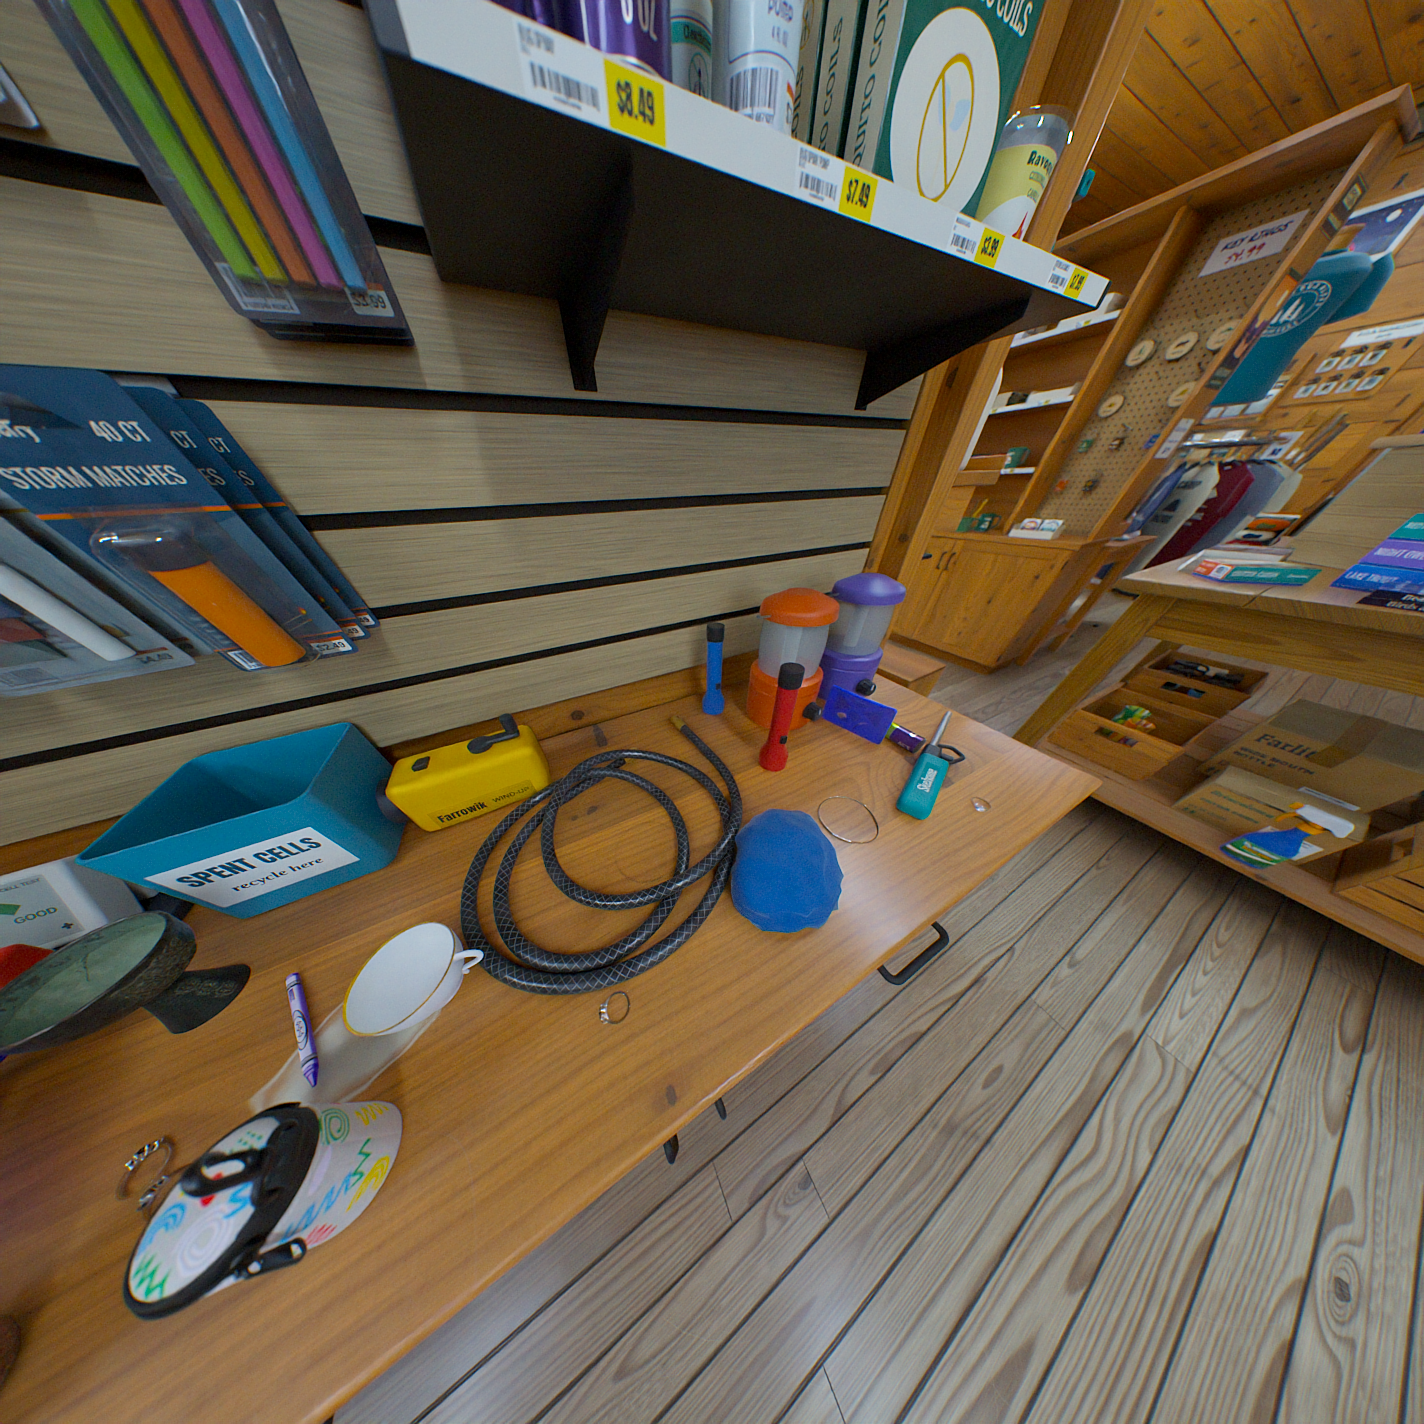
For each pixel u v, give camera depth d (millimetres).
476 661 369
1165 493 1890
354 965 259
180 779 281
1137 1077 707
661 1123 190
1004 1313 512
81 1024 181
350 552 274
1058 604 1934
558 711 478
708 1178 621
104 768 282
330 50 167
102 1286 155
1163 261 1281
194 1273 116
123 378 193
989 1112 674
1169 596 861
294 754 331
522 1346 504
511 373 257
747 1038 218
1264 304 1137
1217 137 2272
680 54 178
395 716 364
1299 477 1877
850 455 431
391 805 321
